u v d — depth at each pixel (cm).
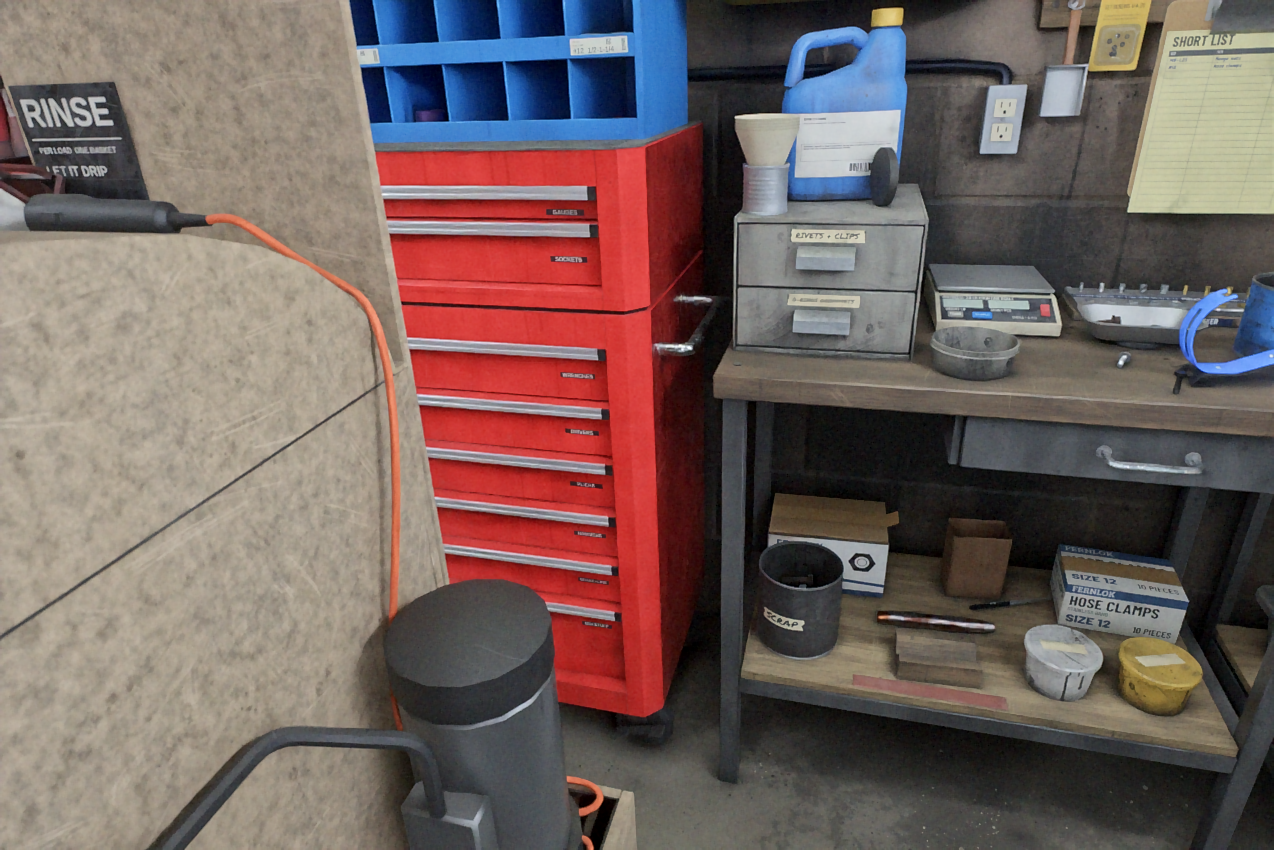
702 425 175.2
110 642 49.7
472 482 145.7
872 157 124.3
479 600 76.7
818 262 115.5
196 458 54.8
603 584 147.7
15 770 44.5
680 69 136.2
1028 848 143.2
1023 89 131.6
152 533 51.8
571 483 139.8
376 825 81.7
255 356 59.4
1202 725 129.8
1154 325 125.0
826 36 120.7
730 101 149.9
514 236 122.7
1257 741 123.6
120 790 51.3
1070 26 125.9
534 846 80.0
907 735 167.9
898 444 170.3
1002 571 157.8
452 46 120.2
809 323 119.8
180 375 52.9
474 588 78.5
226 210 78.0
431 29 136.6
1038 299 130.5
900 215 114.8
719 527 191.5
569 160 112.3
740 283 122.5
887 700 139.5
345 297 69.3
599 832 93.4
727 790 156.9
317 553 68.9
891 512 177.9
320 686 70.8
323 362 67.2
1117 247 143.1
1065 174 140.4
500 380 134.6
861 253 115.8
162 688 53.9
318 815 72.0
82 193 81.2
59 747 47.0
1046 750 163.0
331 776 73.5
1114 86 133.0
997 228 147.0
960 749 164.0
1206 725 129.8
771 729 170.7
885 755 163.3
